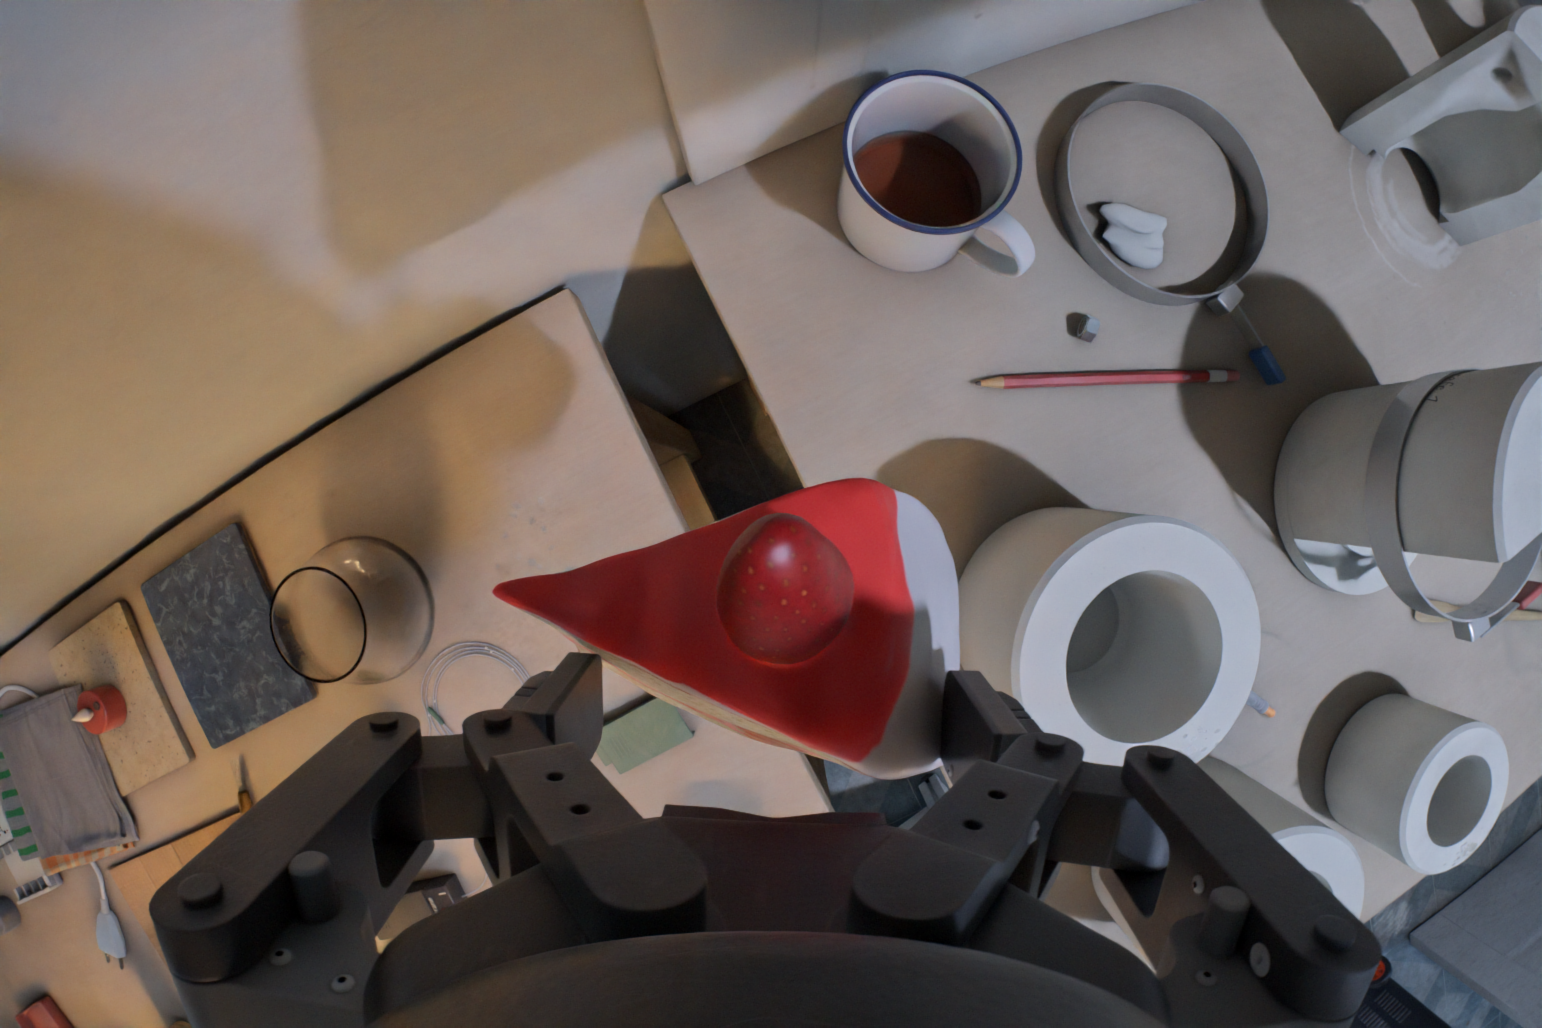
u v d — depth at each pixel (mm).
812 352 397
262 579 454
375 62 196
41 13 106
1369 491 313
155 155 173
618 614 138
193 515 456
